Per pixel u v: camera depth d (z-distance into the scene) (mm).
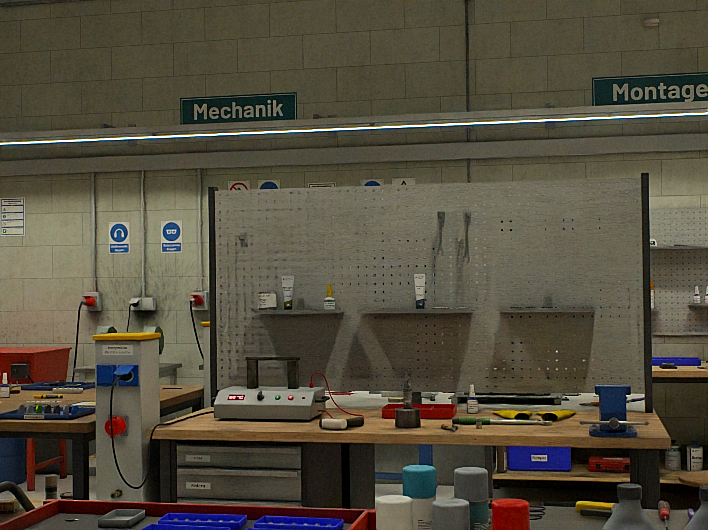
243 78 7880
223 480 4216
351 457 4953
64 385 5772
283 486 4164
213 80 7929
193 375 7935
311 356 4840
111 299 8078
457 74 7551
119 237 8067
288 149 7802
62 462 7984
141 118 8044
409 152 7555
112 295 8077
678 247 7091
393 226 4768
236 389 4543
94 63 8129
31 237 8221
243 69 7881
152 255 8013
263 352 4887
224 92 7910
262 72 7850
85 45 8146
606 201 4577
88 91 8137
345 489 4914
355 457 5041
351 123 7183
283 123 7280
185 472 4222
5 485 2840
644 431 3987
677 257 7226
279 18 7828
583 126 7365
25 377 7449
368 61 7686
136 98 8054
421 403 4926
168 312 7979
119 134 7533
